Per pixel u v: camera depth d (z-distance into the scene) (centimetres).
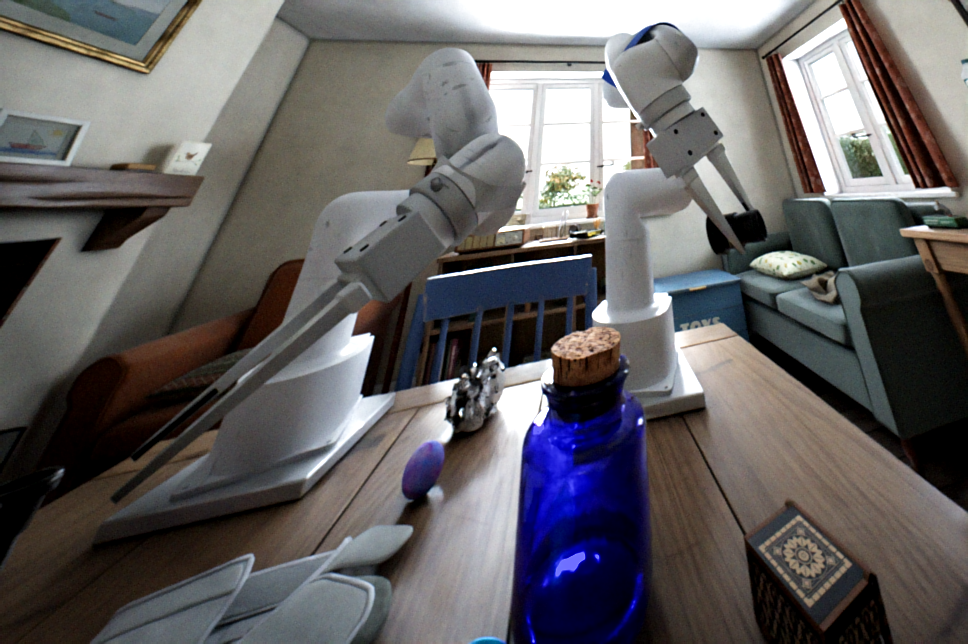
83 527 31.5
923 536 23.8
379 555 24.8
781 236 255.9
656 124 38.7
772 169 297.7
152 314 166.3
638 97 39.3
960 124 170.0
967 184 166.1
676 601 21.4
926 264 135.4
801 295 172.3
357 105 245.7
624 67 40.5
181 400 121.4
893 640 18.7
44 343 110.9
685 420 38.4
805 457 31.6
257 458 34.5
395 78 261.2
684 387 41.9
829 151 277.8
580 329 210.1
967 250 122.6
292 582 24.4
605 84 64.2
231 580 23.4
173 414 116.4
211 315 179.6
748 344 55.2
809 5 281.8
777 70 307.7
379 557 24.7
